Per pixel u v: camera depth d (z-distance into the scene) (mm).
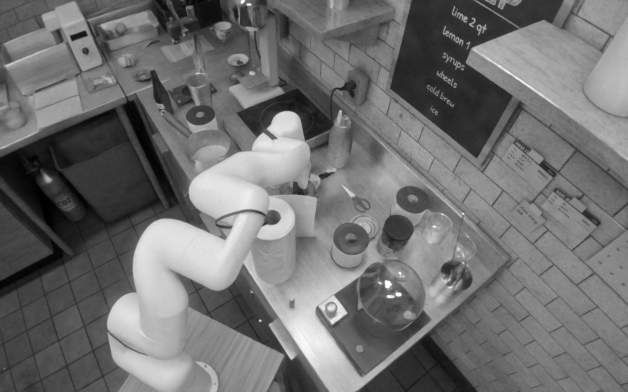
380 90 1200
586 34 617
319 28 888
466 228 1128
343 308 961
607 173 707
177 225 607
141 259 570
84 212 2168
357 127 1373
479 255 1134
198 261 573
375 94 1231
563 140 759
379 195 1282
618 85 459
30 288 1876
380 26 1060
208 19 1858
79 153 1957
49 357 1675
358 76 1201
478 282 1105
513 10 698
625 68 440
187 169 1300
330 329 960
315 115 1414
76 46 1500
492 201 1018
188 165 1311
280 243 871
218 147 1366
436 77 958
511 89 540
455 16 819
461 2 788
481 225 1100
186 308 626
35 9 1538
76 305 1848
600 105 493
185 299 621
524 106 802
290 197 928
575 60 574
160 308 579
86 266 1985
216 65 1680
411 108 1095
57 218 2155
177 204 2276
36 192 2058
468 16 792
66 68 1537
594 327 895
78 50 1518
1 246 1606
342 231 1066
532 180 867
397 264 1126
